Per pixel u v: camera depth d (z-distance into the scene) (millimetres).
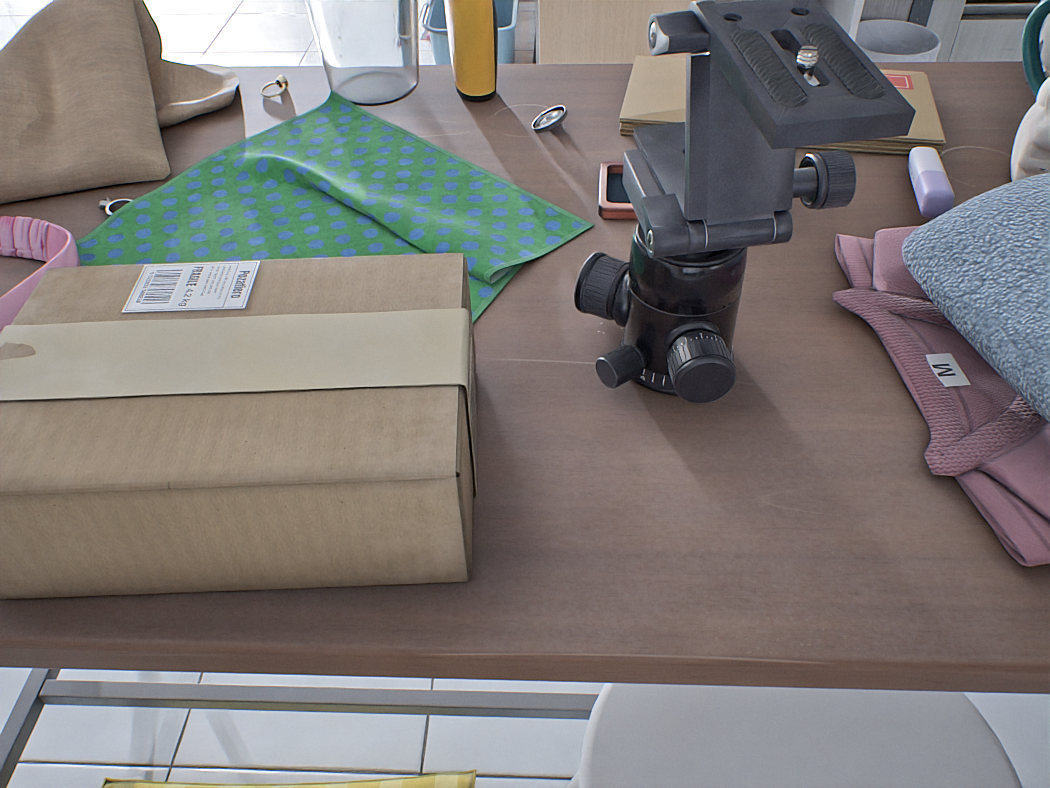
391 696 933
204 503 330
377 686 1139
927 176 537
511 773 1054
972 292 433
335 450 331
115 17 628
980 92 686
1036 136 554
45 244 543
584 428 434
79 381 361
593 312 462
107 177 606
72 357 372
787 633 350
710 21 301
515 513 397
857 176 600
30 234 544
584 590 367
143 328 385
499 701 926
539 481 410
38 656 361
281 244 554
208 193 601
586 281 455
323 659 354
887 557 375
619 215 566
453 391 353
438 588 369
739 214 351
